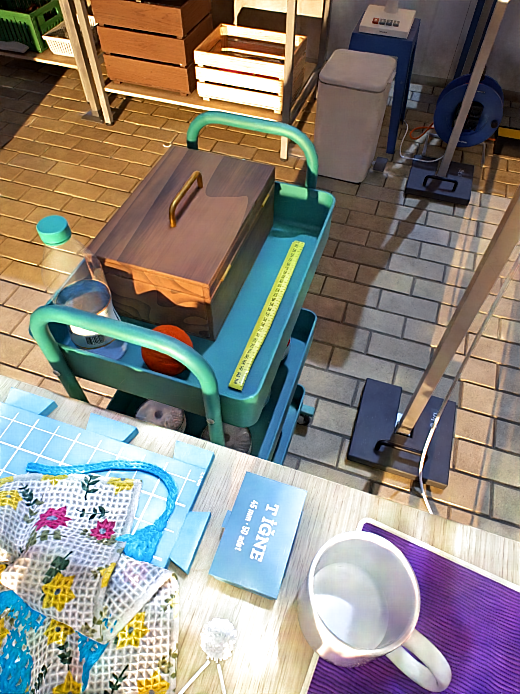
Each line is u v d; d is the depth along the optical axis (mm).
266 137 2276
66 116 2360
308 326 1005
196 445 507
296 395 1233
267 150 2211
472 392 1432
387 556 367
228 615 413
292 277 731
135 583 402
